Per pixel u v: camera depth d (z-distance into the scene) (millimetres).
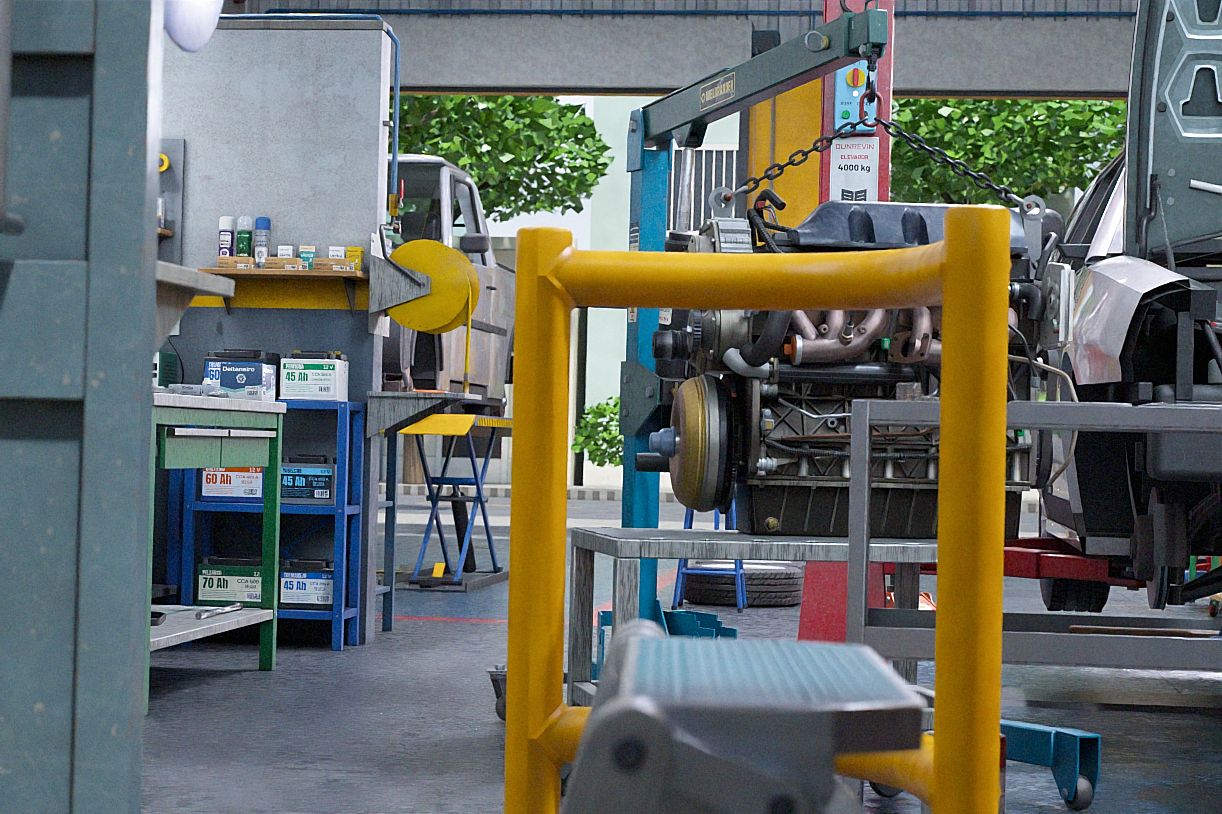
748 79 5734
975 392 2874
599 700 1654
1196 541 6717
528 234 3338
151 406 2096
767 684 1314
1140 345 6135
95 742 2062
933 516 5046
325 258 8759
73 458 2087
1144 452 5778
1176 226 6616
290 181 8987
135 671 2069
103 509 2064
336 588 8622
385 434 9146
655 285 3346
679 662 1434
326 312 8961
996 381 2881
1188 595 6161
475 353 12785
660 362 6252
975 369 2874
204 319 9018
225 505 8680
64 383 2070
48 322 2073
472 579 13042
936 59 17986
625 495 6477
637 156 6433
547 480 3332
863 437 3612
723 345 4947
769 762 1195
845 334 4890
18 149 2098
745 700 1228
